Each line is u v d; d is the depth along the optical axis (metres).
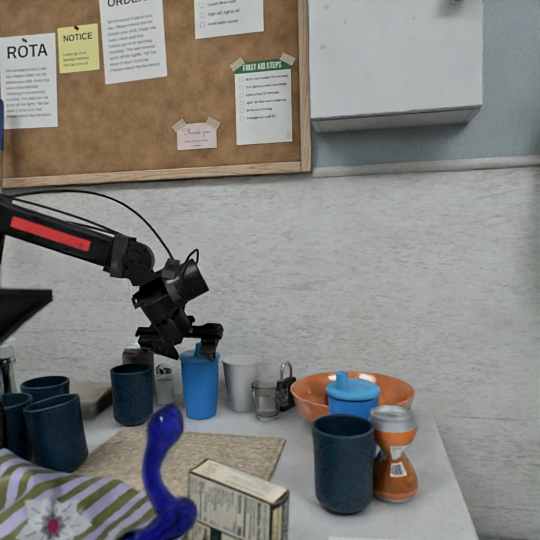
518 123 0.953
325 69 0.894
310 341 1.068
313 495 0.654
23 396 0.787
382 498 0.632
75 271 1.173
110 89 1.106
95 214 1.151
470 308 0.996
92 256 0.780
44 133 1.148
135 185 1.126
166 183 1.110
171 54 1.071
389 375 1.038
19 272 1.205
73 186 1.158
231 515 0.498
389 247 1.020
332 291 1.050
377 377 0.968
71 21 1.114
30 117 1.152
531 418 0.987
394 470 0.619
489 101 0.961
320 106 0.901
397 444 0.616
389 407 0.673
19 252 1.201
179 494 0.658
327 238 1.044
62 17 1.118
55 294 1.189
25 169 1.165
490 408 1.001
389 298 1.027
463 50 0.845
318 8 0.889
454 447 1.022
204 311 1.113
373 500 0.638
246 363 1.036
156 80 1.083
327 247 1.046
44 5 1.125
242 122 1.049
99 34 1.102
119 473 0.723
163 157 1.092
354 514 0.606
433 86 0.859
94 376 1.183
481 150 0.970
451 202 0.988
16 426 0.732
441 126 0.982
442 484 0.674
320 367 1.068
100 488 0.631
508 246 0.972
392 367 1.036
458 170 0.981
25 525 0.540
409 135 0.996
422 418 0.920
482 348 0.996
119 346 1.163
